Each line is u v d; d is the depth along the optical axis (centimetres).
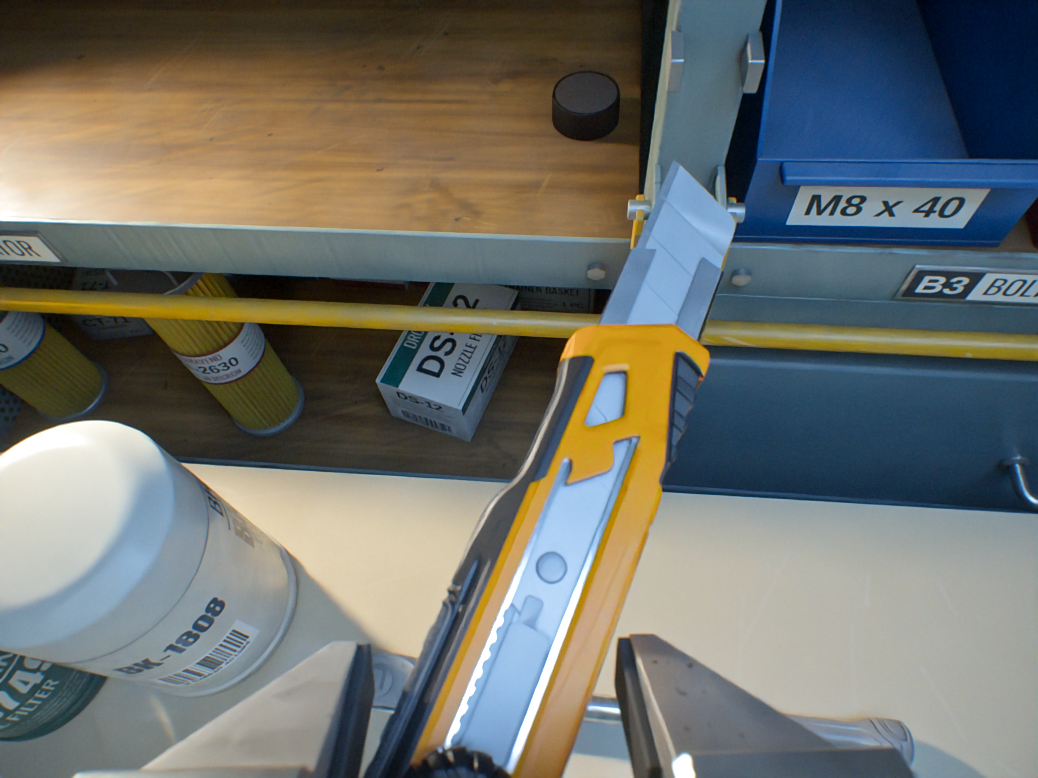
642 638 11.5
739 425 53.7
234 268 45.5
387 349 84.4
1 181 47.0
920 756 38.9
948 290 40.3
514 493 12.4
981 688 40.4
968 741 39.1
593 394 13.2
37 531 29.8
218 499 37.5
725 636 42.6
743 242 40.8
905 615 42.6
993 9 40.4
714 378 48.1
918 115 44.5
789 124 44.7
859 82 46.3
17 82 52.4
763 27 35.3
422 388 72.0
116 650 31.6
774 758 8.4
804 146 43.7
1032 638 41.6
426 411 74.5
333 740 9.6
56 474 31.2
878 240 39.8
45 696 39.0
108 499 30.5
